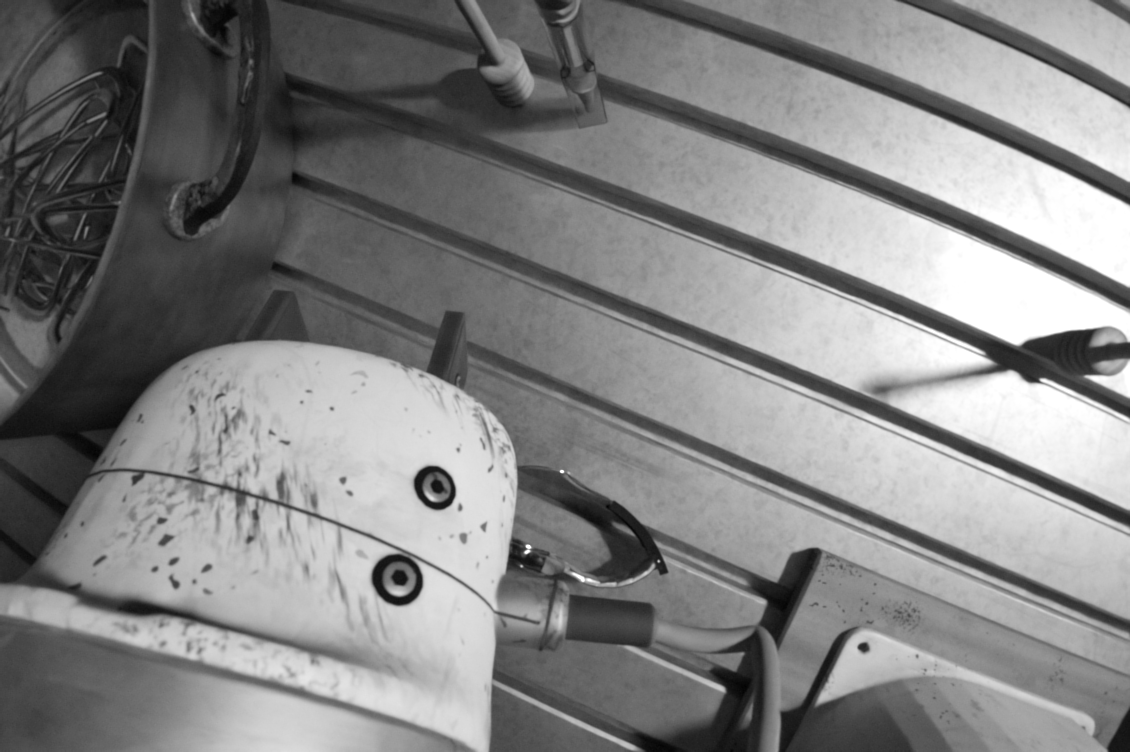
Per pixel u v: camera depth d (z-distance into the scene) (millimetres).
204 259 243
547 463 274
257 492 78
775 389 259
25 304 290
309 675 58
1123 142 233
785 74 255
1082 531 239
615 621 94
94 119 291
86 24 310
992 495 246
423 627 77
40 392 210
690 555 277
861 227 252
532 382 287
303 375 92
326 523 78
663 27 263
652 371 267
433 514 87
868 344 253
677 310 264
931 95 248
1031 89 239
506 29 274
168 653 53
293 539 75
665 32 263
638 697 270
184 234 223
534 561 240
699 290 263
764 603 261
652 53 264
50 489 320
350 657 64
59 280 287
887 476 252
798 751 238
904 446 251
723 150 260
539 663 277
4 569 329
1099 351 214
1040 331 241
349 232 287
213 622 64
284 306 123
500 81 249
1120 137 233
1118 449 236
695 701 266
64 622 52
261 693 54
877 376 252
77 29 312
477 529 92
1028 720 205
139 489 77
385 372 97
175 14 206
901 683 231
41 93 316
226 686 53
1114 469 237
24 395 202
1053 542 242
